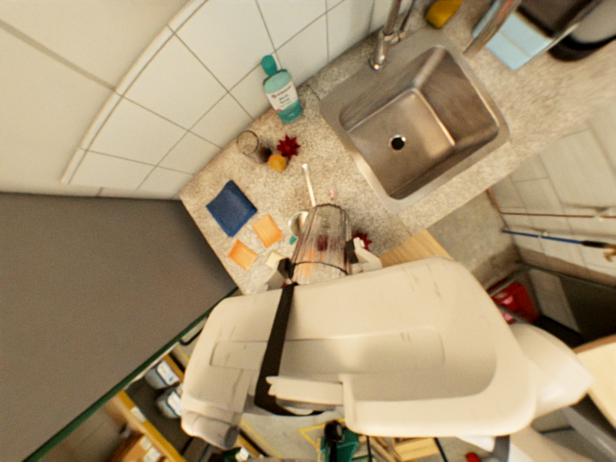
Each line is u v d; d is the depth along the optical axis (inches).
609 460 46.04
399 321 2.76
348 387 2.27
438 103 20.39
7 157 7.59
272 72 11.54
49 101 6.95
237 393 2.84
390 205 18.18
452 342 2.17
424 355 2.28
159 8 6.83
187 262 19.67
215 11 8.17
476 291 2.44
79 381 7.42
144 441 46.20
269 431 72.90
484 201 47.44
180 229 21.46
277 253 20.66
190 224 23.55
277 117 18.79
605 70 13.15
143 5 6.41
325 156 18.59
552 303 42.46
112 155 11.67
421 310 2.73
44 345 7.12
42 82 6.39
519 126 15.14
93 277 10.82
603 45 12.41
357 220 18.97
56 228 9.98
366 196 18.51
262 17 9.90
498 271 49.14
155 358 11.73
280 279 6.27
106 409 50.19
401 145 23.11
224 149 20.17
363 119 23.21
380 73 16.57
